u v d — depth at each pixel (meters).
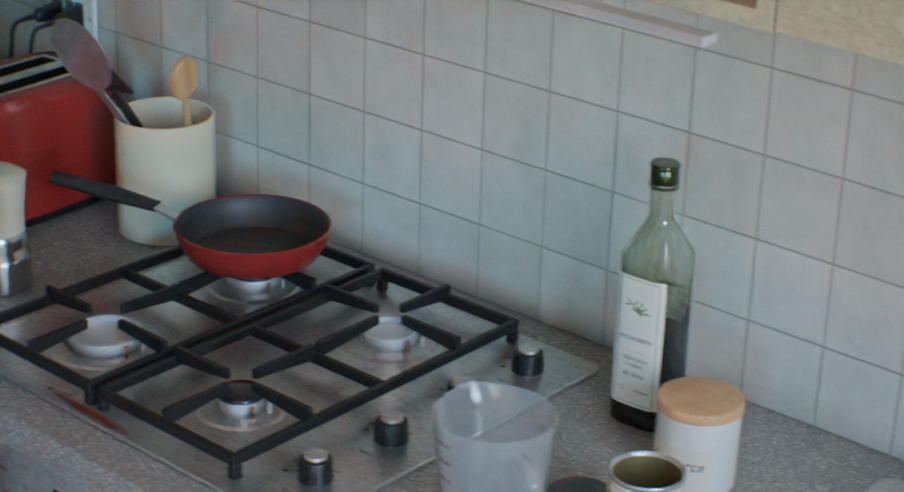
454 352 2.228
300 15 2.520
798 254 2.102
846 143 2.020
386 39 2.428
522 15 2.268
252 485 1.988
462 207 2.423
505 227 2.383
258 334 2.267
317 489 1.985
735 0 1.678
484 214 2.401
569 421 2.152
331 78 2.514
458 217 2.432
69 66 2.509
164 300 2.333
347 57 2.484
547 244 2.345
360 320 2.364
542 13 2.247
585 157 2.266
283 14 2.541
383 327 2.320
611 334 2.317
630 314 2.092
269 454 2.050
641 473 1.877
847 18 1.597
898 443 2.082
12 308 2.294
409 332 2.310
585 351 2.317
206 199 2.584
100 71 2.467
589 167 2.266
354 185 2.543
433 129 2.418
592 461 2.069
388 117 2.465
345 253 2.478
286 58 2.561
